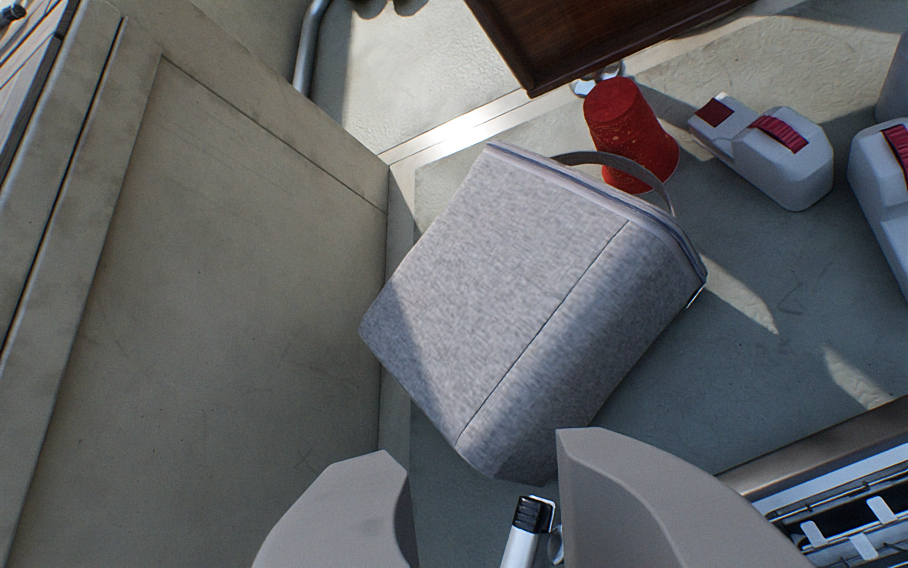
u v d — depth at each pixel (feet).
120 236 1.350
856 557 1.038
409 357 1.478
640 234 1.213
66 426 1.148
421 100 2.587
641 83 1.890
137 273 1.364
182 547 1.297
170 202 1.495
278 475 1.587
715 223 1.566
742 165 1.495
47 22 1.396
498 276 1.394
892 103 1.311
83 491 1.147
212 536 1.368
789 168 1.305
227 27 2.969
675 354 1.500
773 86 1.612
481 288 1.412
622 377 1.445
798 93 1.562
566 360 1.235
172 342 1.401
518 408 1.243
